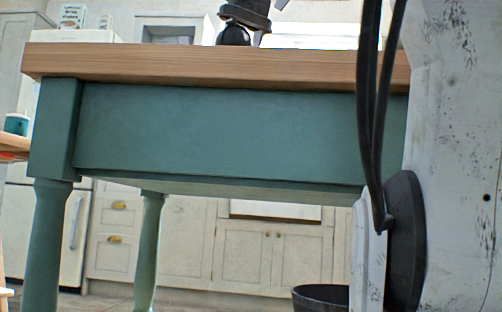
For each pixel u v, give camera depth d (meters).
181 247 2.742
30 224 2.818
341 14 3.518
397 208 0.360
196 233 2.746
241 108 0.810
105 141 0.829
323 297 1.858
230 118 0.809
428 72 0.356
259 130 0.799
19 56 3.117
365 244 0.370
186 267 2.716
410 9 0.343
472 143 0.323
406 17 0.364
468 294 0.331
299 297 1.537
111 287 2.796
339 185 0.788
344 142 0.777
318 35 3.724
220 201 2.757
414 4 0.328
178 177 0.825
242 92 0.815
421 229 0.338
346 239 2.628
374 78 0.317
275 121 0.798
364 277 0.366
